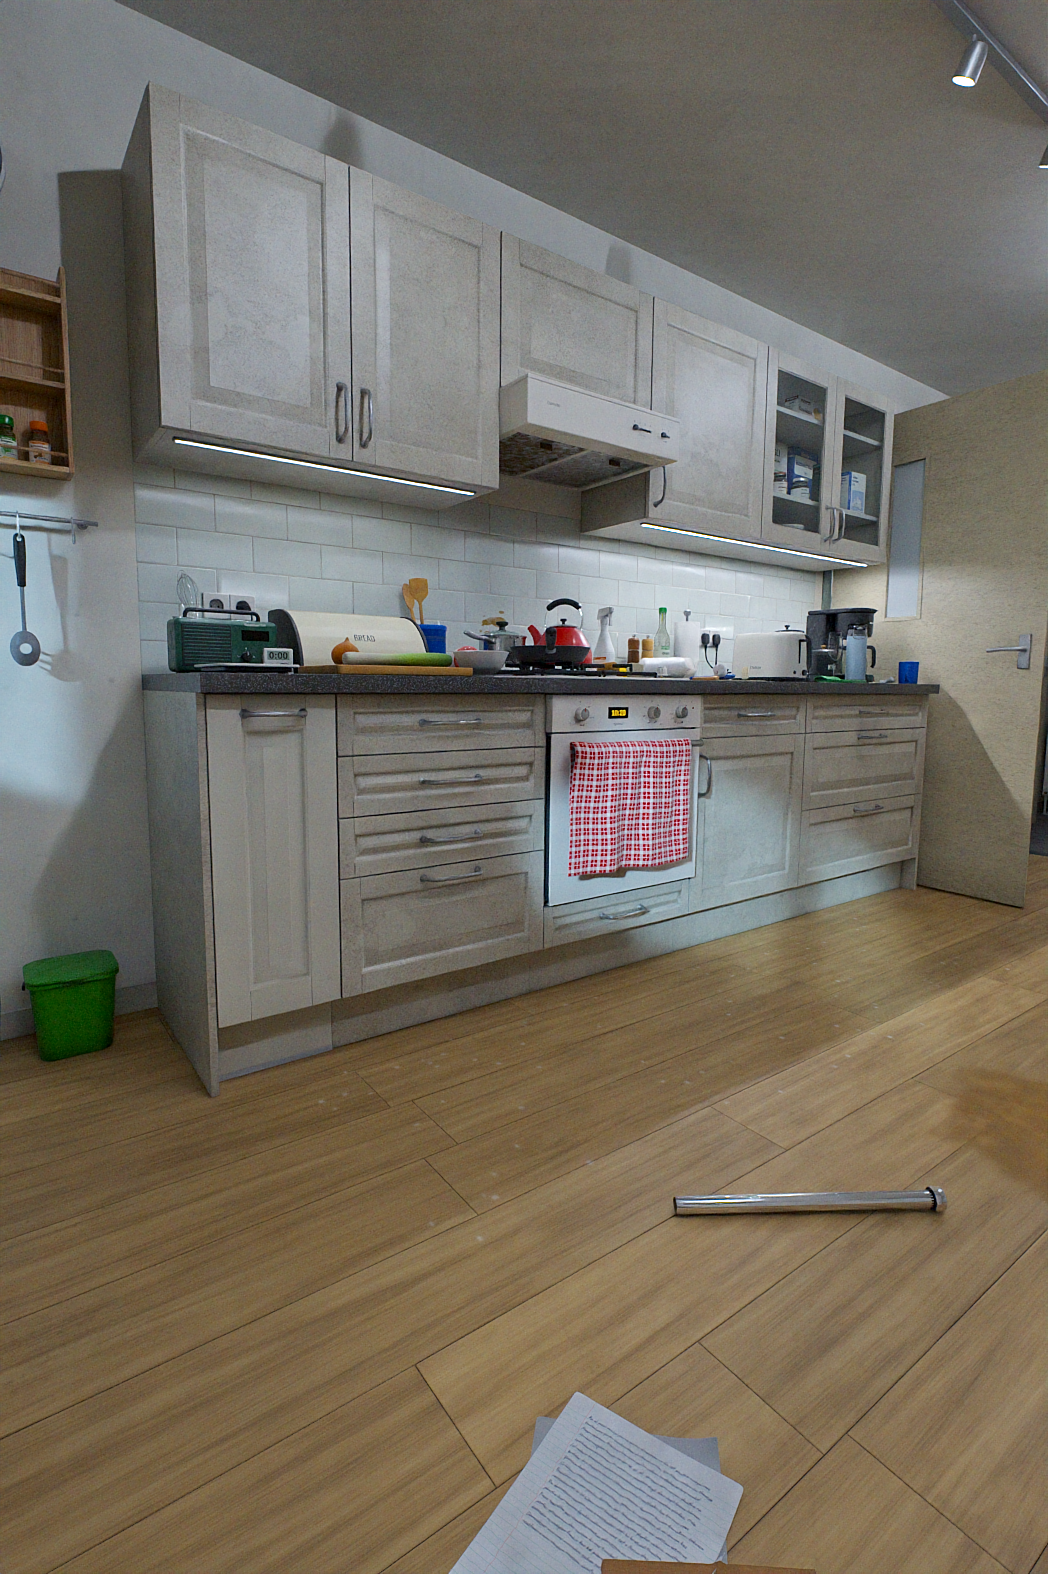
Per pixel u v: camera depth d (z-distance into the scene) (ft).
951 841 10.898
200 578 6.781
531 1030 6.484
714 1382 3.200
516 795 6.691
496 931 6.722
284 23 6.196
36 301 5.710
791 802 9.099
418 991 6.539
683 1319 3.522
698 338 8.550
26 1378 3.185
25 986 5.758
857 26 6.175
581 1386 3.179
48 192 5.868
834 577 12.201
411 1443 2.930
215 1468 2.828
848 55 6.463
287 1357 3.304
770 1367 3.273
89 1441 2.923
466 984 6.827
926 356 12.346
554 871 6.925
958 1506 2.712
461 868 6.425
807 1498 2.738
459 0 5.977
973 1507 2.708
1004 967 8.029
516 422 6.910
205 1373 3.222
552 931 7.086
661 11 6.060
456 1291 3.677
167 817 6.037
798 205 8.505
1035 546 9.805
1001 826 10.332
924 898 10.663
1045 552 9.715
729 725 8.295
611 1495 2.741
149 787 6.581
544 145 7.596
